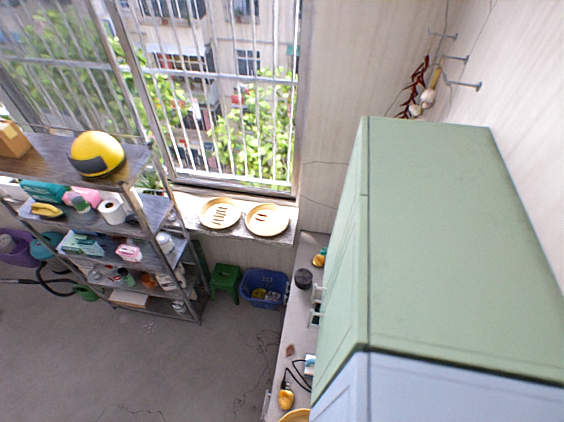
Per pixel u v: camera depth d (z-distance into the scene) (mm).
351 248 551
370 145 641
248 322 2531
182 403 2161
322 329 876
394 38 1074
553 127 490
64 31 1390
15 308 2619
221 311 2593
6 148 1314
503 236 488
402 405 340
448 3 970
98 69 1510
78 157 1211
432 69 1129
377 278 441
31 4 1323
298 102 1477
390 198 543
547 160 492
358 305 416
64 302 2652
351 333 426
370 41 1096
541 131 516
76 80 1584
